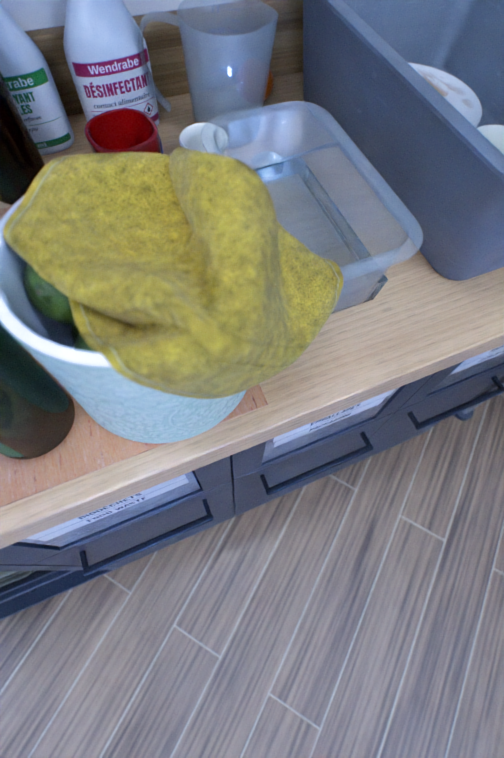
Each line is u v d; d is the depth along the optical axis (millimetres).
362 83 475
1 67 452
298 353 337
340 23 471
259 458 587
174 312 233
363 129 509
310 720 992
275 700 1007
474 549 1191
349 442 800
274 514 1209
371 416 680
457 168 389
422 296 469
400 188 485
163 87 611
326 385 411
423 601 1122
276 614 1091
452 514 1234
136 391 262
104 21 459
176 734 968
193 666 1030
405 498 1250
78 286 250
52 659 1023
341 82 514
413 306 462
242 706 998
